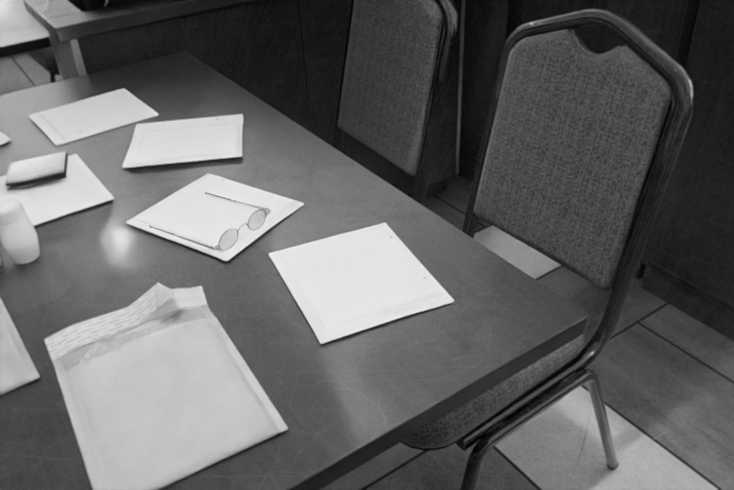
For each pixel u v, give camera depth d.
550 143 1.259
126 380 0.741
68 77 1.759
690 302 1.913
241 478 0.652
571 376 1.226
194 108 1.386
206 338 0.798
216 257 0.954
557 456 1.565
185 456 0.662
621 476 1.514
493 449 1.589
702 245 1.804
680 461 1.540
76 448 0.691
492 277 0.889
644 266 2.060
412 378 0.749
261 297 0.876
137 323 0.824
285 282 0.900
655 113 1.094
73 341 0.794
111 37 1.619
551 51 1.225
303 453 0.673
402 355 0.779
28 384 0.768
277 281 0.903
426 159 1.570
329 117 2.076
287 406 0.724
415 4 1.495
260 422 0.695
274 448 0.680
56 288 0.911
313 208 1.049
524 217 1.338
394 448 1.603
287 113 1.986
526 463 1.553
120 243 0.993
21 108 1.426
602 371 1.774
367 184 1.102
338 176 1.128
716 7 1.554
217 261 0.946
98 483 0.649
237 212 1.033
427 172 1.588
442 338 0.799
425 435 1.068
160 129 1.287
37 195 1.103
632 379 1.747
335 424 0.701
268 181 1.125
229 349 0.793
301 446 0.680
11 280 0.931
